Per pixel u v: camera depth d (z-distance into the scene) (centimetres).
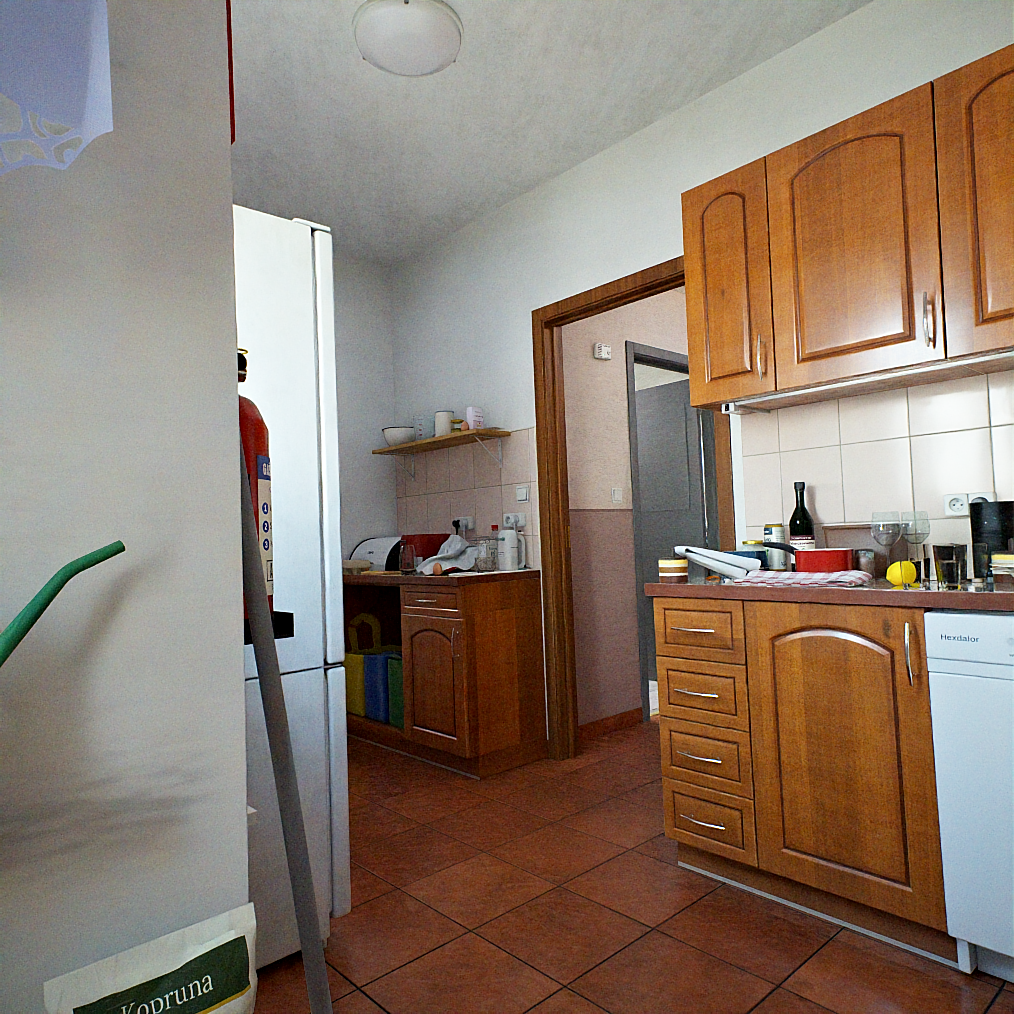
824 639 183.9
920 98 191.2
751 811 198.6
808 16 236.7
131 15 65.7
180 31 68.5
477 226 372.9
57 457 59.7
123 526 62.7
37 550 58.4
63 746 58.9
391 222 372.9
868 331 200.3
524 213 347.3
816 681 185.4
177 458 66.0
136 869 62.0
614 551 385.4
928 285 189.5
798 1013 154.5
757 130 259.7
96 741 60.5
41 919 57.4
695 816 211.6
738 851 201.5
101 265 62.7
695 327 240.3
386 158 311.3
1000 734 154.6
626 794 284.7
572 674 337.7
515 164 320.1
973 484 209.9
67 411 60.4
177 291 66.8
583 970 171.6
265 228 183.1
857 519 233.3
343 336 408.5
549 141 302.8
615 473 389.5
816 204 210.9
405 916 199.0
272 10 224.7
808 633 187.1
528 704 329.5
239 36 235.5
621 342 399.2
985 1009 154.9
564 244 328.2
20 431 58.1
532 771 316.6
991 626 155.3
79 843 59.3
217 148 70.1
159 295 65.7
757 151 259.6
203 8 70.1
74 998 55.2
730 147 267.4
